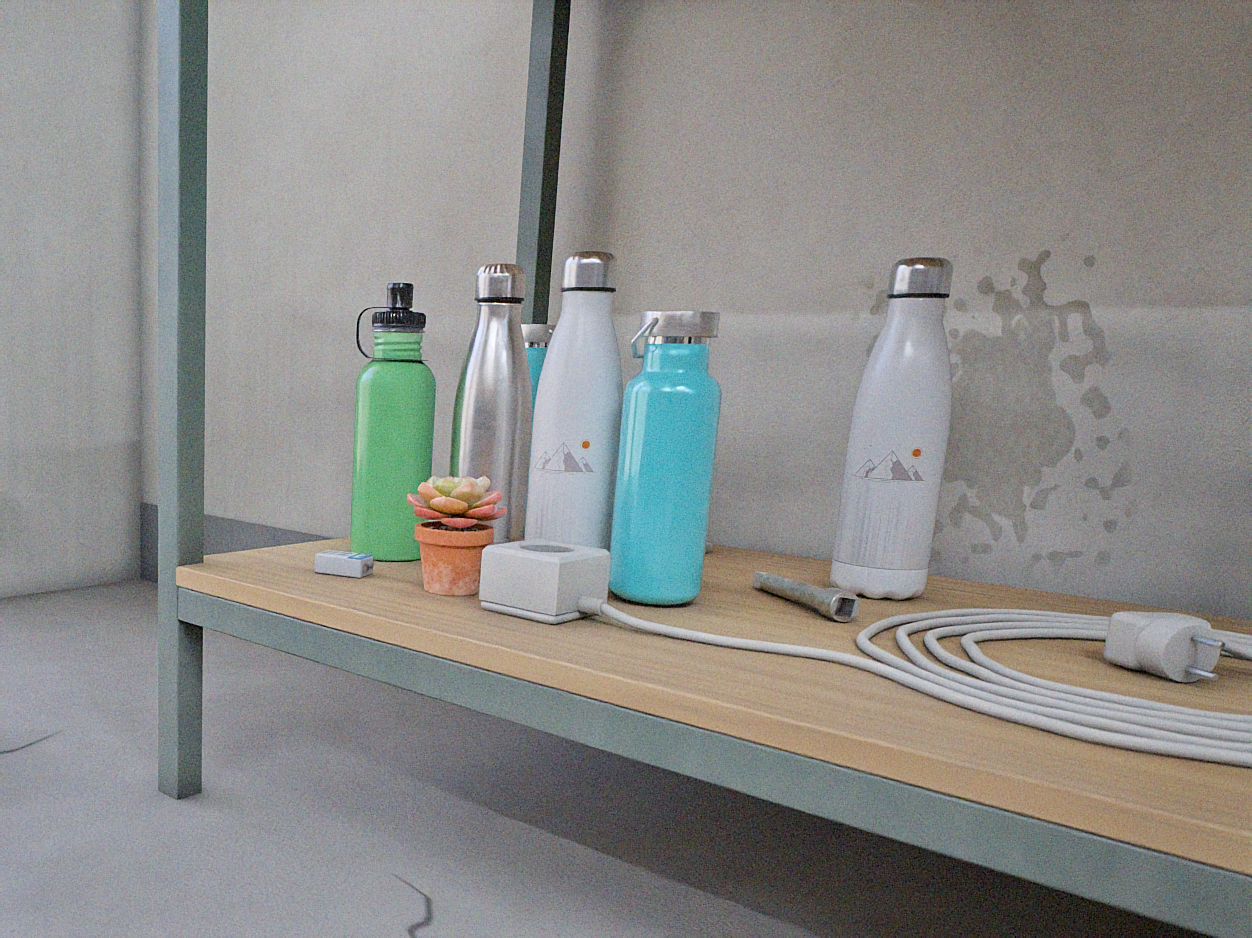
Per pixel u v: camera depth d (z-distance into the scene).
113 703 1.276
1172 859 0.461
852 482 0.880
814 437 1.094
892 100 1.007
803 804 0.574
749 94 1.100
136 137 1.835
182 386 0.926
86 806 0.983
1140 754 0.531
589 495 0.867
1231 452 0.862
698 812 1.001
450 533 0.839
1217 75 0.842
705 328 0.791
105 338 1.861
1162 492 0.897
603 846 0.925
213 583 0.921
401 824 0.960
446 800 1.015
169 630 0.976
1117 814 0.473
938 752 0.528
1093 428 0.926
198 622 0.943
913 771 0.532
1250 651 0.671
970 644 0.714
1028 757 0.524
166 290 0.919
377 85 1.450
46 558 1.856
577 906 0.821
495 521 0.959
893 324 0.854
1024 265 0.947
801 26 1.057
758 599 0.872
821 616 0.816
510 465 0.951
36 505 1.826
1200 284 0.864
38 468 1.817
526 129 1.213
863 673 0.664
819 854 0.919
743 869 0.888
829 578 0.967
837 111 1.042
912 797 0.534
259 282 1.667
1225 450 0.865
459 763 1.110
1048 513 0.957
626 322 1.229
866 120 1.025
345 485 1.585
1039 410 0.952
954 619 0.788
